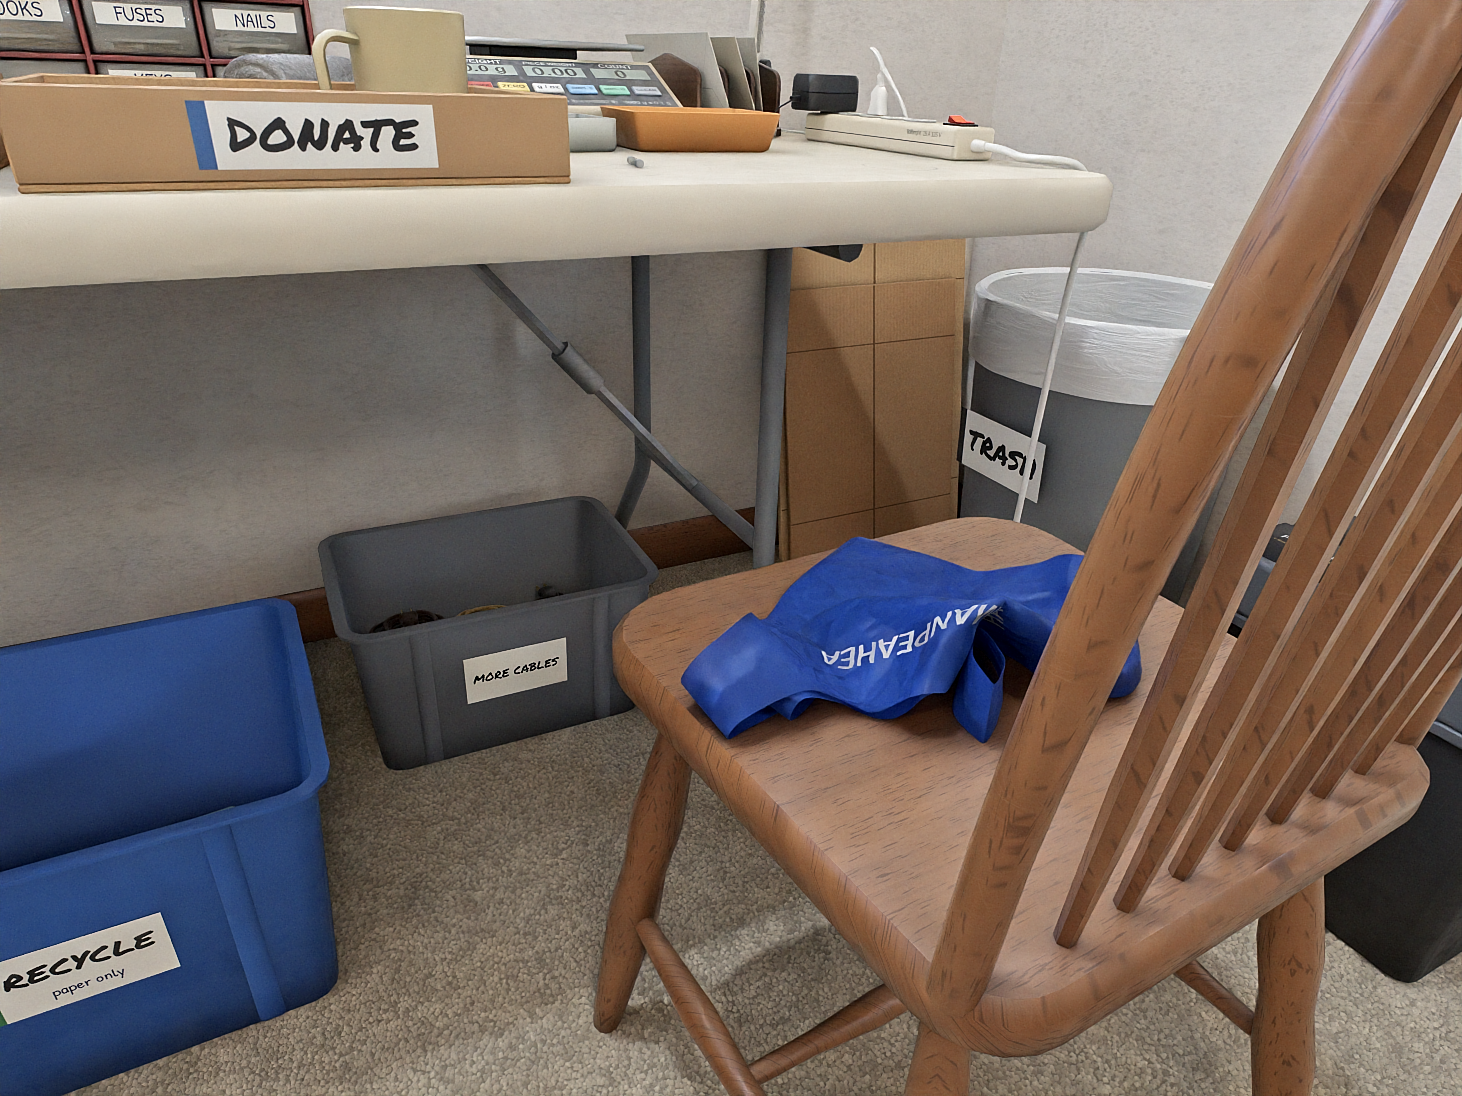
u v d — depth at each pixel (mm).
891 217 709
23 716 948
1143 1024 903
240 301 1210
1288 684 392
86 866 707
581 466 1540
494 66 966
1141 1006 921
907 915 442
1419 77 209
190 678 1013
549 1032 875
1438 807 875
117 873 722
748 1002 910
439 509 1457
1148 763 356
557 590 1459
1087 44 1423
